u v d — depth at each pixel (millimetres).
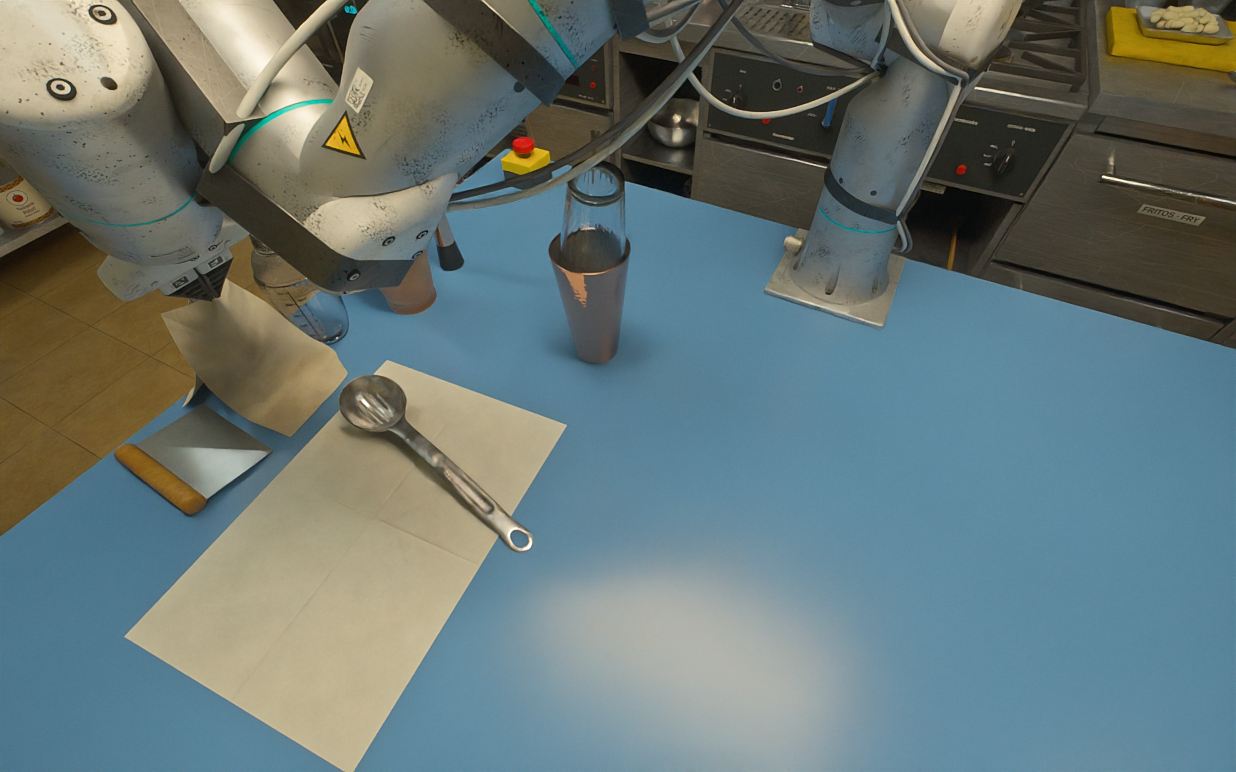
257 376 708
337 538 624
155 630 563
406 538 623
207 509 648
